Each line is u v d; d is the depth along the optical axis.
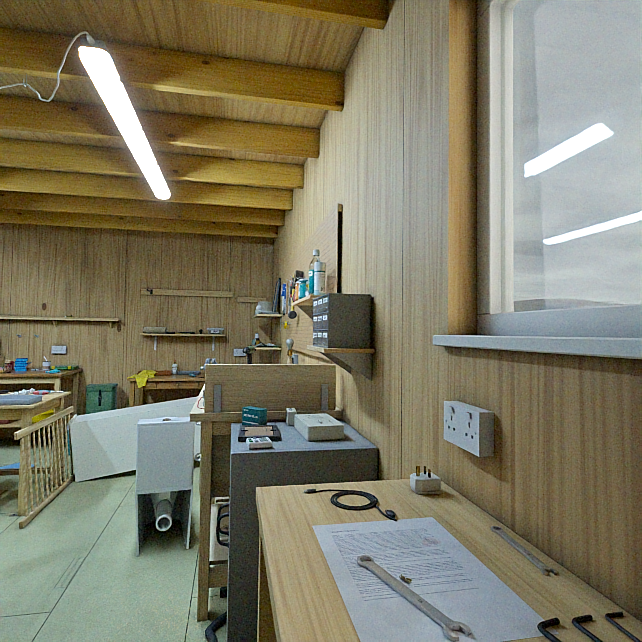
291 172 3.290
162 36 1.890
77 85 2.279
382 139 1.561
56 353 5.071
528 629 0.530
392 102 1.470
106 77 1.763
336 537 0.762
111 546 2.546
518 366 0.798
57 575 2.238
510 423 0.817
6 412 2.953
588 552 0.635
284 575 0.641
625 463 0.579
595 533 0.623
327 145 2.487
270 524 0.810
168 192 3.303
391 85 1.483
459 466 0.993
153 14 1.759
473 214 1.084
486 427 0.864
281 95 2.070
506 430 0.828
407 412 1.289
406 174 1.337
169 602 2.029
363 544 0.738
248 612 1.418
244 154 3.132
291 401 1.992
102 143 2.983
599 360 0.623
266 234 5.043
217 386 1.921
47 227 5.099
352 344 1.601
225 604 2.020
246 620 1.416
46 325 5.061
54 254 5.104
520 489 0.785
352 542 0.744
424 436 1.174
